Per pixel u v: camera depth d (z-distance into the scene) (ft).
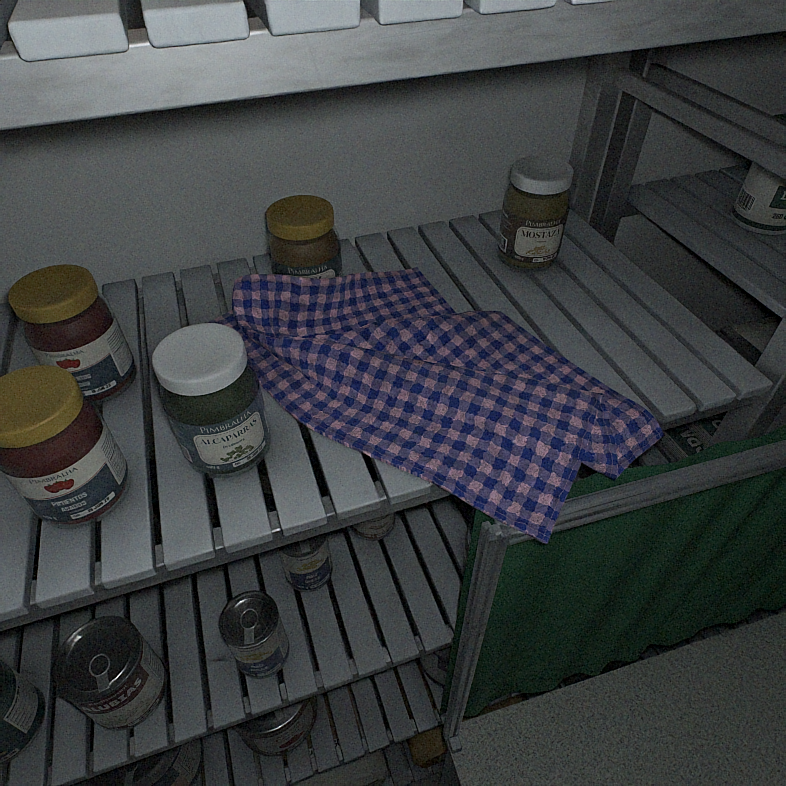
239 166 2.364
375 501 1.698
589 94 2.599
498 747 3.182
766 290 2.405
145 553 1.584
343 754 3.528
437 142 2.578
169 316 2.321
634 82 2.406
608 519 2.083
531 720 3.274
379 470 1.776
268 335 2.169
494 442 1.805
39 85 0.785
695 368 2.079
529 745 3.188
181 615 2.804
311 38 0.854
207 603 2.845
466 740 3.208
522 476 1.776
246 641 2.365
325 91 2.279
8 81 0.771
